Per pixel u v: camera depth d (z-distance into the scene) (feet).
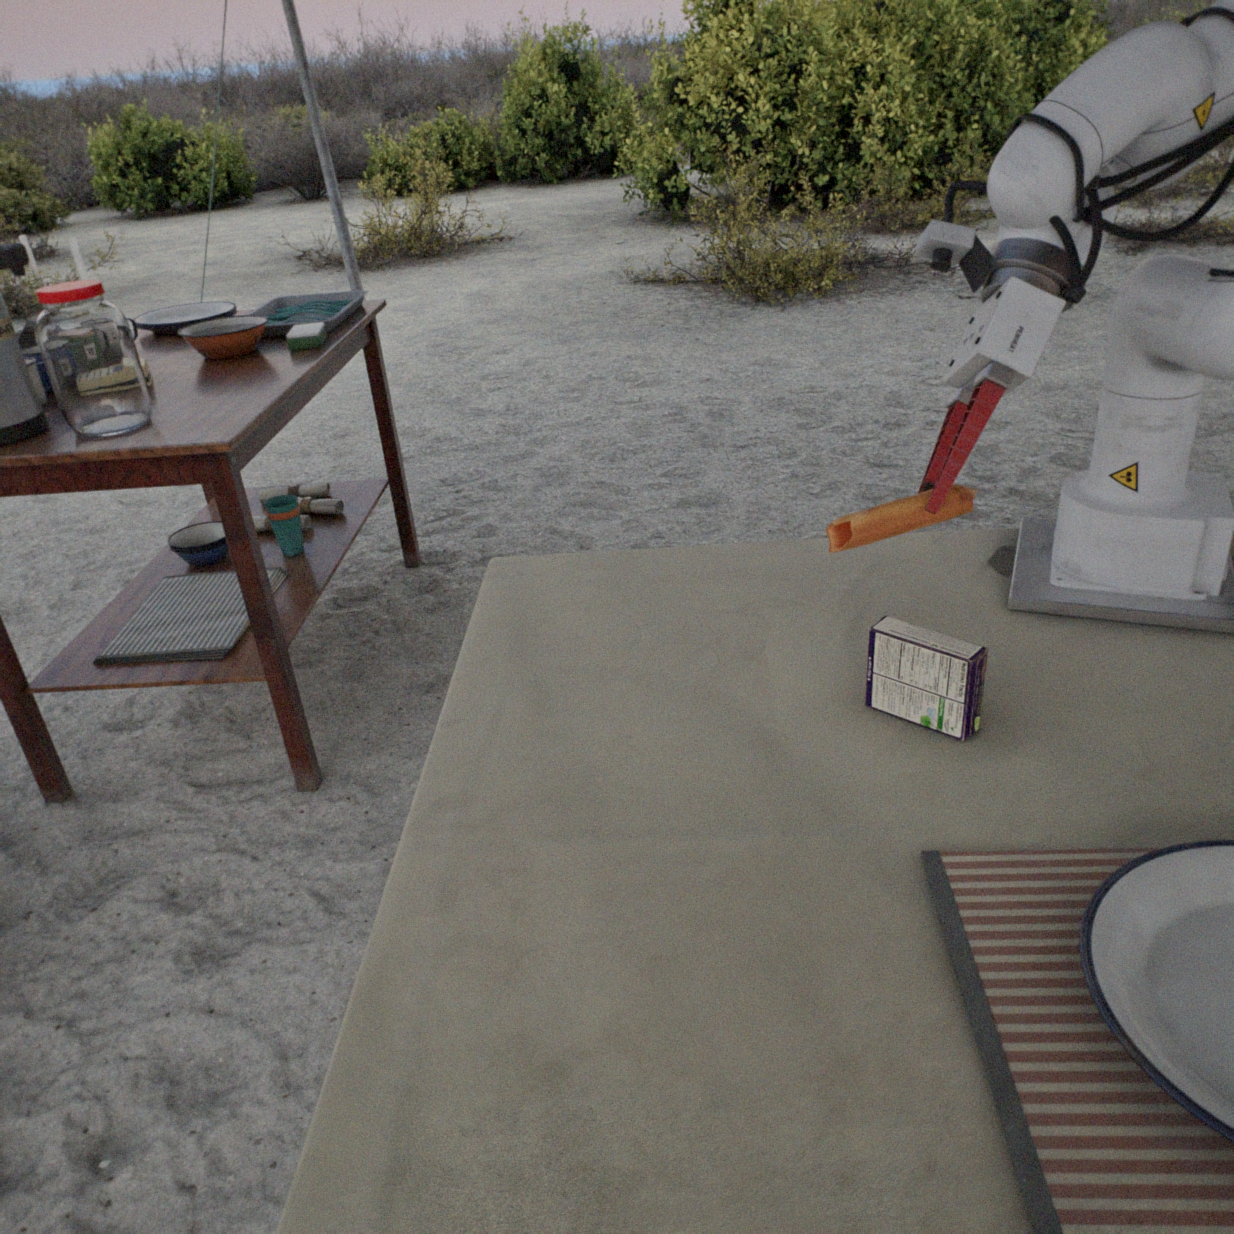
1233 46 2.453
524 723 2.782
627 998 1.938
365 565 9.529
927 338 15.089
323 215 36.161
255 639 5.978
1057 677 2.778
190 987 5.162
